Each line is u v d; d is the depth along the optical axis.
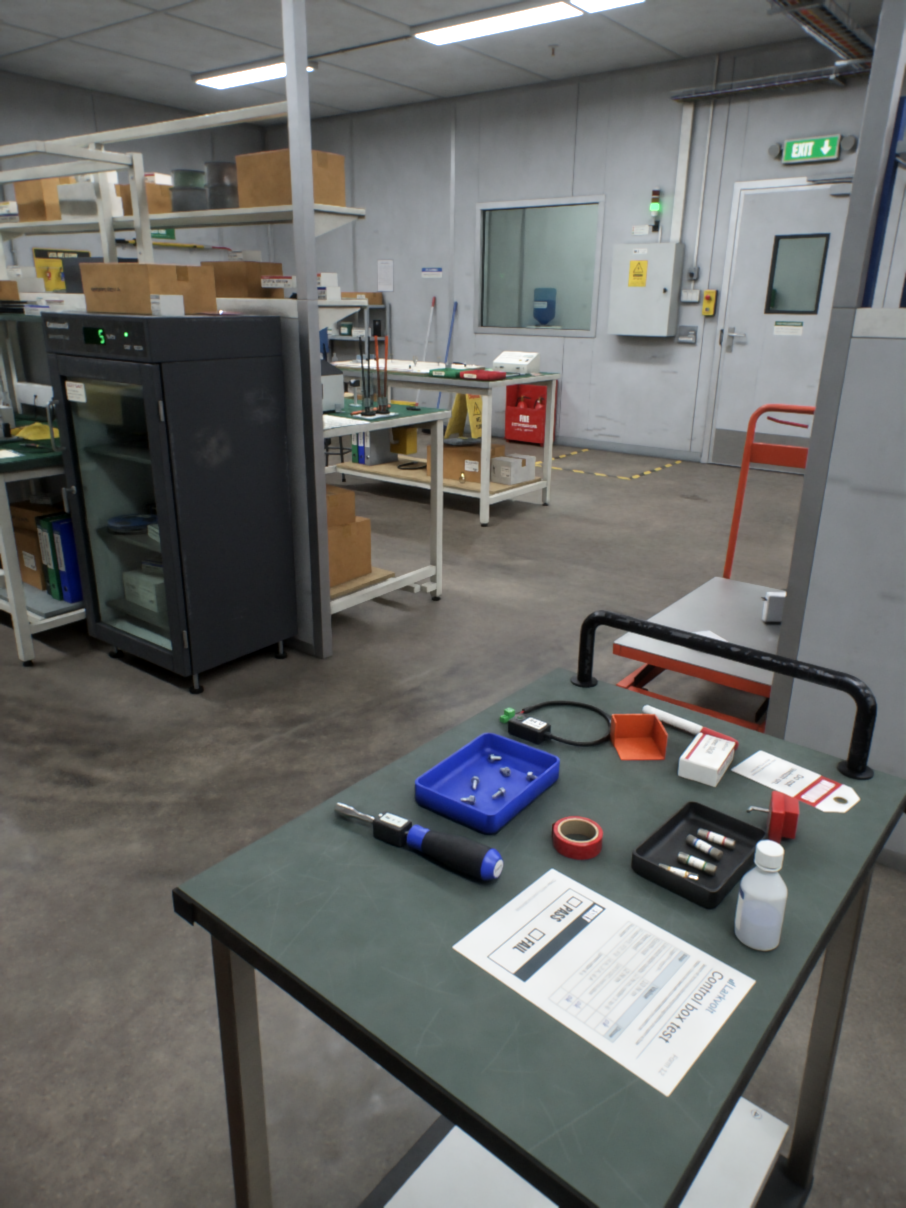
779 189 6.289
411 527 5.092
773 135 6.234
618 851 0.875
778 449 2.969
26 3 5.463
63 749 2.585
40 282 4.283
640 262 6.878
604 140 6.996
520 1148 0.575
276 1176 1.352
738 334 6.673
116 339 2.585
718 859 0.855
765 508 5.642
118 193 3.620
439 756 1.050
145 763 2.511
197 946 1.814
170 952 1.798
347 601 3.387
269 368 2.854
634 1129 0.587
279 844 0.880
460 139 7.806
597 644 3.404
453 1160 1.196
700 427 7.119
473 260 8.051
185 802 2.321
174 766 2.496
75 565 3.275
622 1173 0.558
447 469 5.532
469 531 5.020
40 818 2.248
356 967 0.722
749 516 5.431
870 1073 1.544
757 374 6.720
